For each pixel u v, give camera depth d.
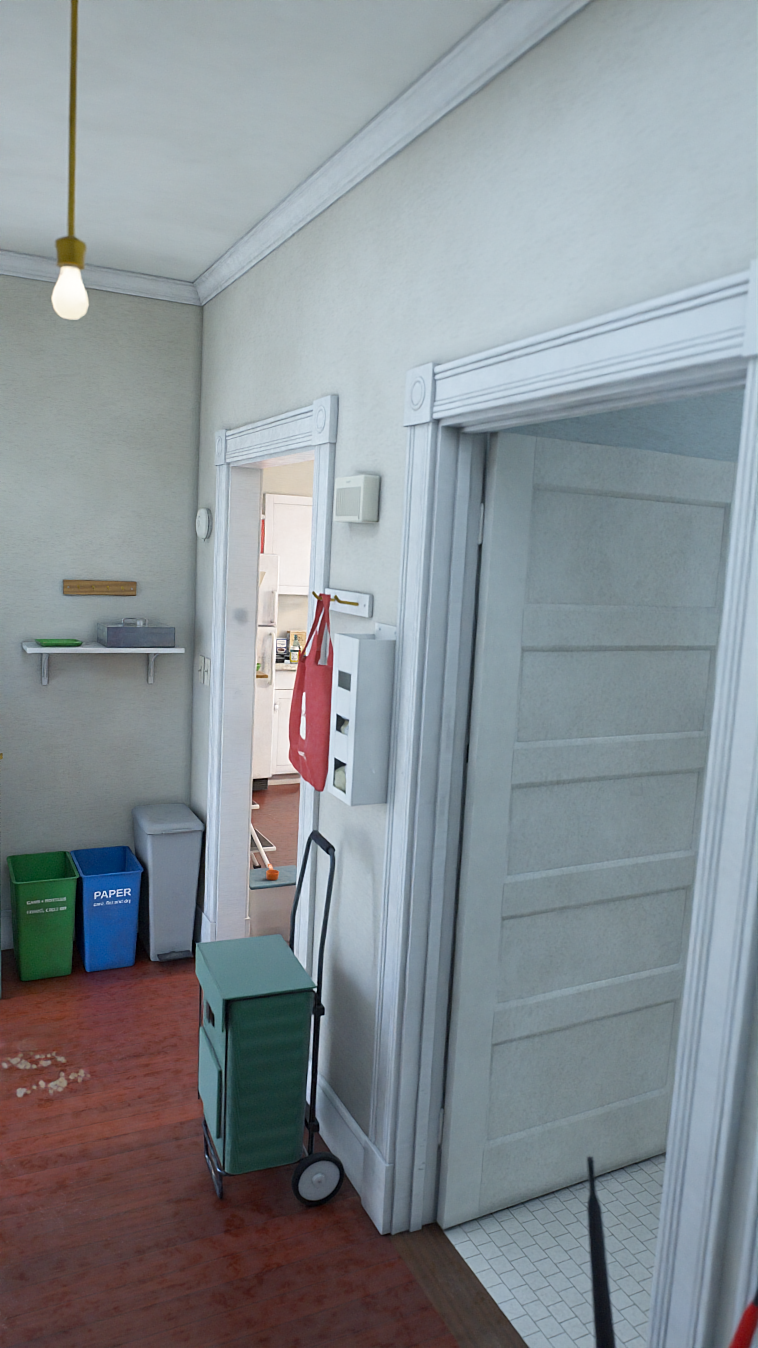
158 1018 3.455
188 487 4.024
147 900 3.898
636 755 2.507
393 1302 2.198
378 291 2.423
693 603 2.535
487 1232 2.444
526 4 1.743
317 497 2.772
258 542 3.713
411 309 2.260
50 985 3.661
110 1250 2.312
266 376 3.221
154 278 3.786
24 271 3.608
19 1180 2.545
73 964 3.851
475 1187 2.462
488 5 1.790
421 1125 2.390
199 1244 2.349
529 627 2.279
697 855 2.675
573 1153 2.616
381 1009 2.419
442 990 2.370
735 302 1.338
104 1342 2.042
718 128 1.380
